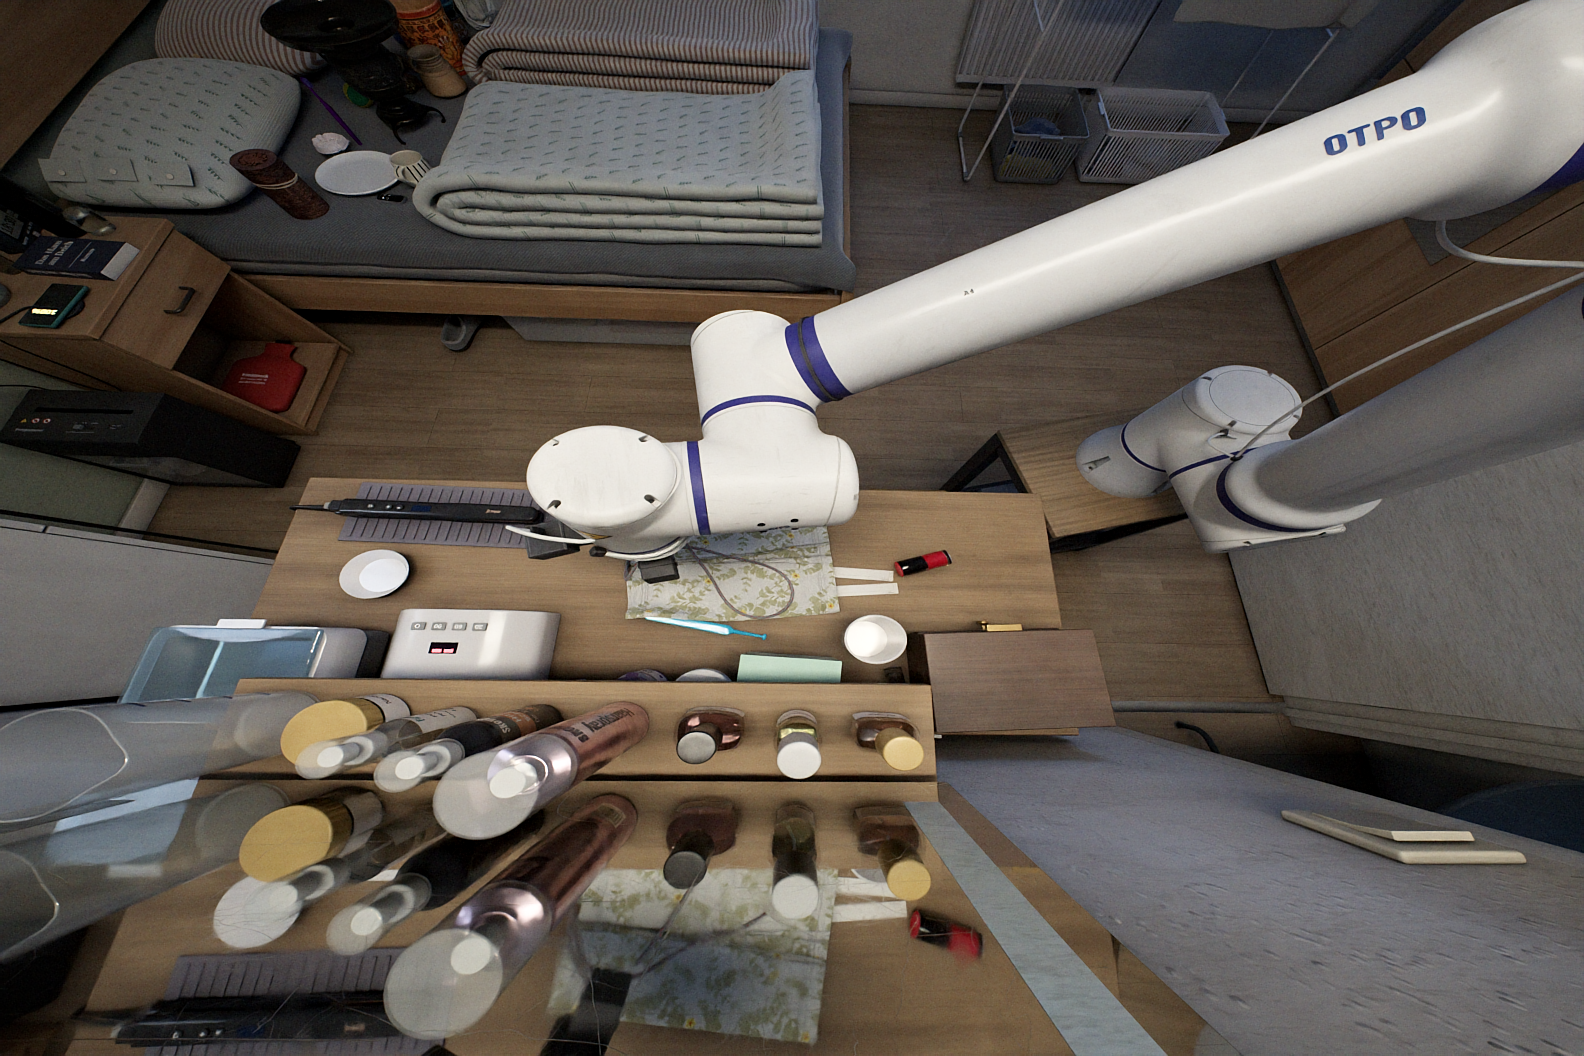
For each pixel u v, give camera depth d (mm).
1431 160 248
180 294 1206
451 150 1250
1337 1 1487
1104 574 1516
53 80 1222
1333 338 1726
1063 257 305
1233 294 1951
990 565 731
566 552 474
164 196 1177
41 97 1204
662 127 1306
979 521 755
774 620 690
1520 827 650
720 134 1305
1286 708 1382
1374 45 2047
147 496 1453
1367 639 1166
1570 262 294
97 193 1170
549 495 320
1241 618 1483
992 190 2113
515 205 1184
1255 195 269
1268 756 1348
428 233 1284
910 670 661
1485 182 254
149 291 1148
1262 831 353
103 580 888
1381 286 1588
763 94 1352
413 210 1296
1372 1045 166
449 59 1454
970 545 741
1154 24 1986
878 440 1655
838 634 687
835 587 704
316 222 1274
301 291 1438
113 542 903
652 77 1411
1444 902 259
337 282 1399
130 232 1148
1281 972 202
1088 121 2080
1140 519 949
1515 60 225
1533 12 222
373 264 1356
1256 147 269
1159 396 1762
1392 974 202
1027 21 1921
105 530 1375
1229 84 2196
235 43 1343
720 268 1350
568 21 1459
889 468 1619
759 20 1494
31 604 805
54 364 1173
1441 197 266
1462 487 1009
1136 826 360
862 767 416
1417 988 194
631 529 350
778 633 684
